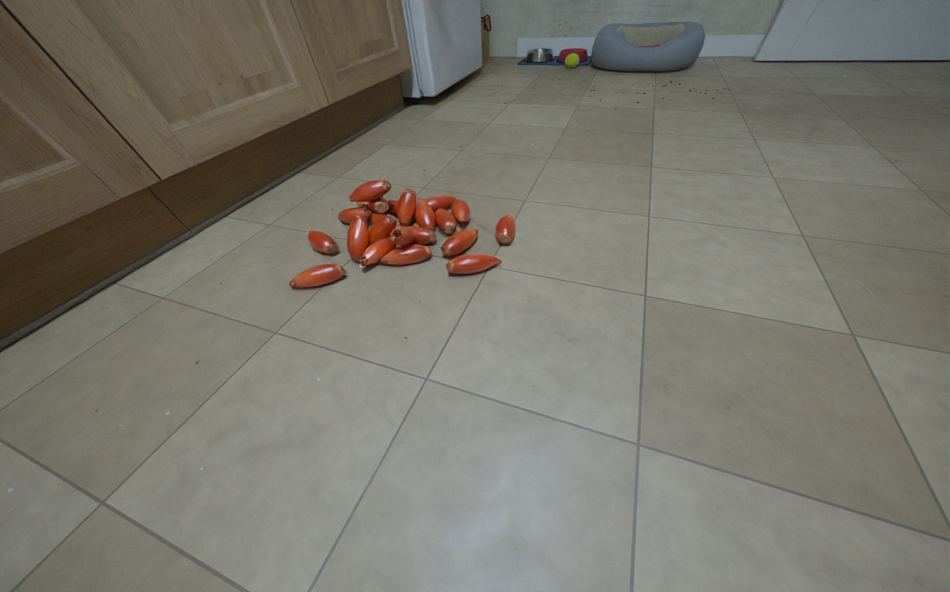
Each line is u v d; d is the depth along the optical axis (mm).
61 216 490
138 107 537
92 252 579
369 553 303
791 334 447
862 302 479
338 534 315
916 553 281
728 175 772
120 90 513
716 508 312
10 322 513
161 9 534
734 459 341
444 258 609
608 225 654
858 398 379
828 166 775
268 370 453
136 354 487
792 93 1170
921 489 314
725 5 1511
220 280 600
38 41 431
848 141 865
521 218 691
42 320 543
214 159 722
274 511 331
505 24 1842
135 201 616
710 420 371
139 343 502
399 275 582
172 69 566
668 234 622
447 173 865
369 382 431
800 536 294
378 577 290
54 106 457
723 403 384
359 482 346
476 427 381
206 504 339
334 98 899
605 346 450
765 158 823
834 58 1427
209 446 382
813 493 316
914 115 964
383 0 981
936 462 329
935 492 311
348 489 342
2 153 429
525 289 538
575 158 886
